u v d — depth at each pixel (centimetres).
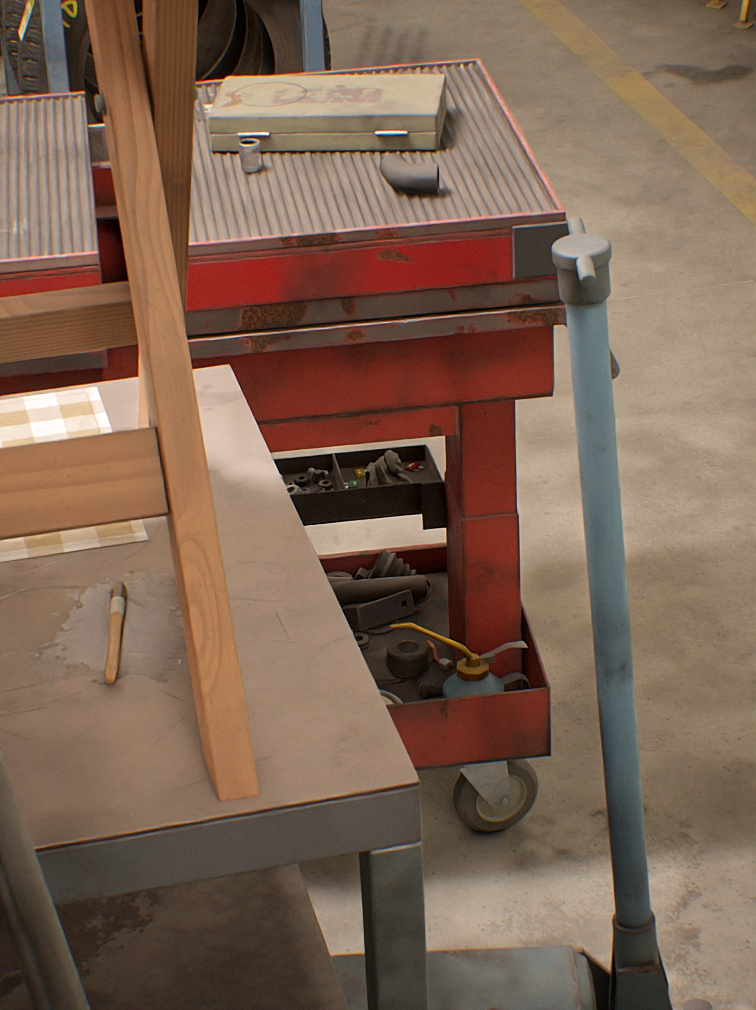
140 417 217.0
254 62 475.4
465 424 275.1
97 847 168.4
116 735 179.1
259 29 472.8
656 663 323.3
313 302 245.0
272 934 229.5
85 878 169.3
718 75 537.4
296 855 172.7
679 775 300.2
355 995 233.8
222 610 172.3
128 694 184.1
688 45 557.2
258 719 180.2
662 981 227.4
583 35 567.2
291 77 272.5
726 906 276.9
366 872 176.6
